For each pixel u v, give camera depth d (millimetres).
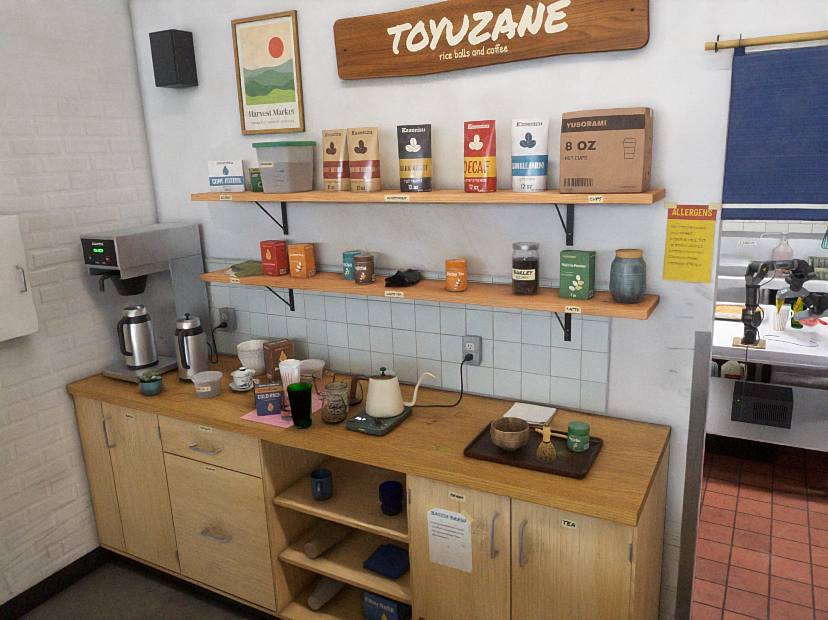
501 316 2384
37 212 2634
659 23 1918
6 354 2576
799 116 1768
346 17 2408
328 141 2439
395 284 2395
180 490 2619
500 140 2235
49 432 2761
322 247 2712
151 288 2949
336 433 2219
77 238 2795
